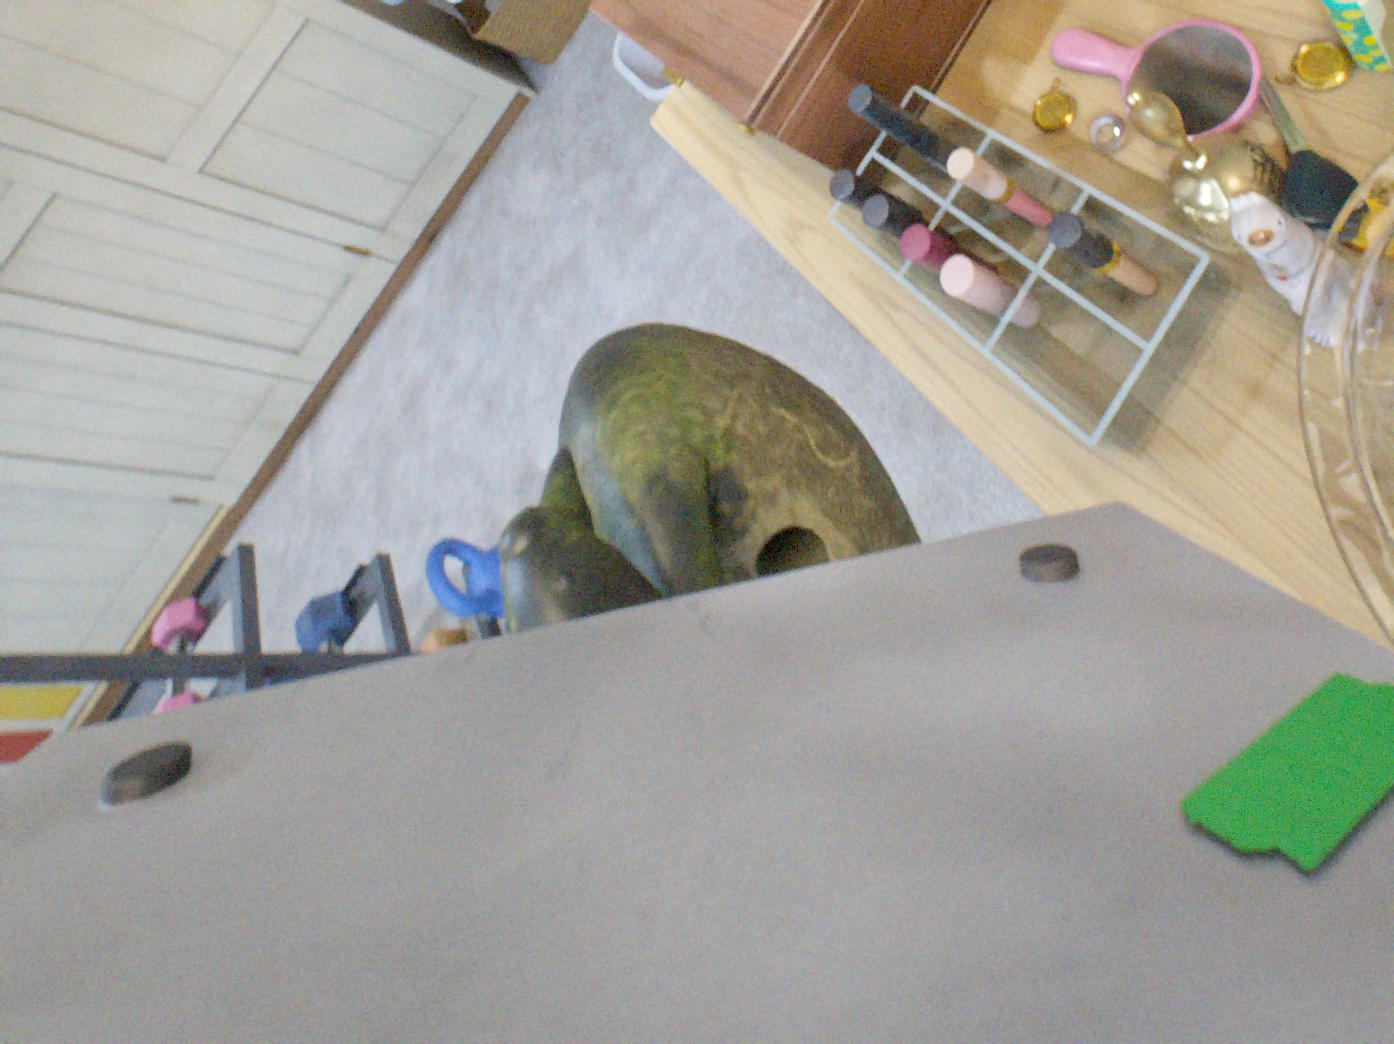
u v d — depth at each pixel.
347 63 2.236
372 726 0.078
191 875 0.060
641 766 0.066
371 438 2.277
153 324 2.163
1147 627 0.076
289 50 2.151
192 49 2.035
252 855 0.062
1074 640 0.075
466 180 2.564
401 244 2.459
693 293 1.774
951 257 0.468
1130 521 0.101
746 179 0.682
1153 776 0.057
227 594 1.438
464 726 0.075
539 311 2.075
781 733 0.068
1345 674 0.064
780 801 0.059
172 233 2.131
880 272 0.560
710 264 1.782
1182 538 0.094
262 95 2.148
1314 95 0.444
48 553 2.220
